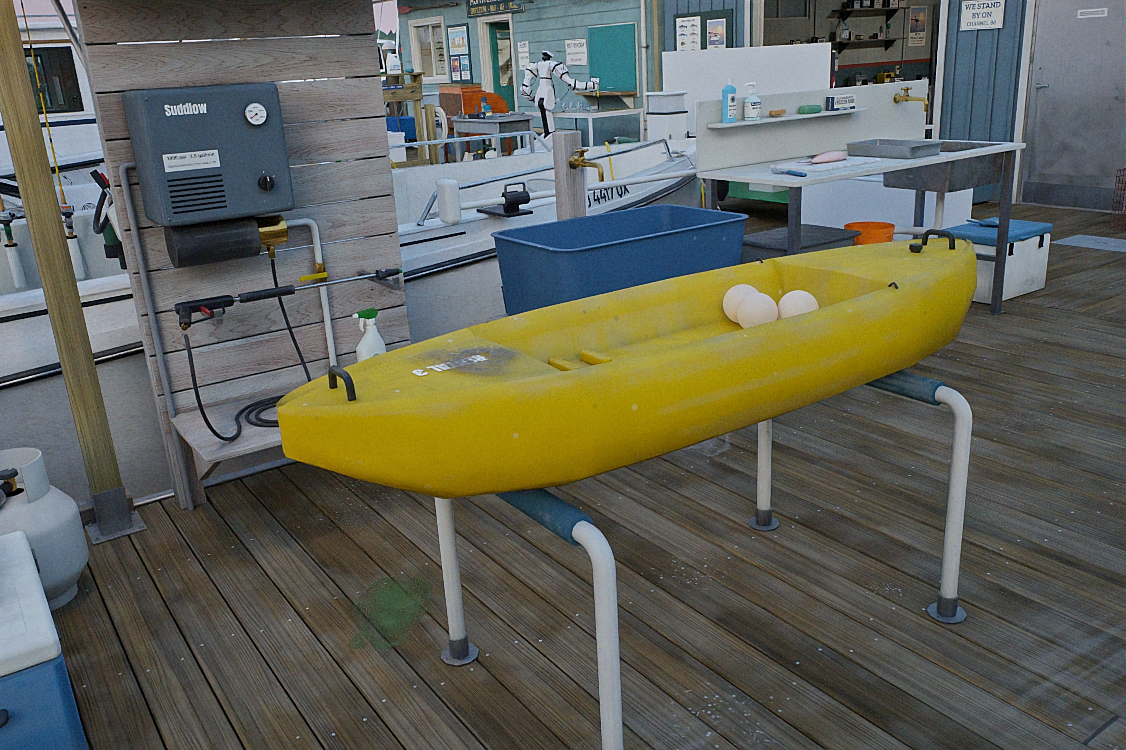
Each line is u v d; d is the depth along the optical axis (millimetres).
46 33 8890
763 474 2930
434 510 3230
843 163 4351
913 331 2203
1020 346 4565
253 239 3045
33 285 5334
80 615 2712
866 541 2872
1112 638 2351
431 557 2927
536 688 2286
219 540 3105
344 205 3390
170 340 3157
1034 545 2794
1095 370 4190
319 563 2928
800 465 3413
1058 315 5027
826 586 2645
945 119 8746
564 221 3922
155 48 2926
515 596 2683
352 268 3463
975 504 3058
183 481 3267
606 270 3440
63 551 2695
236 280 3234
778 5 12414
